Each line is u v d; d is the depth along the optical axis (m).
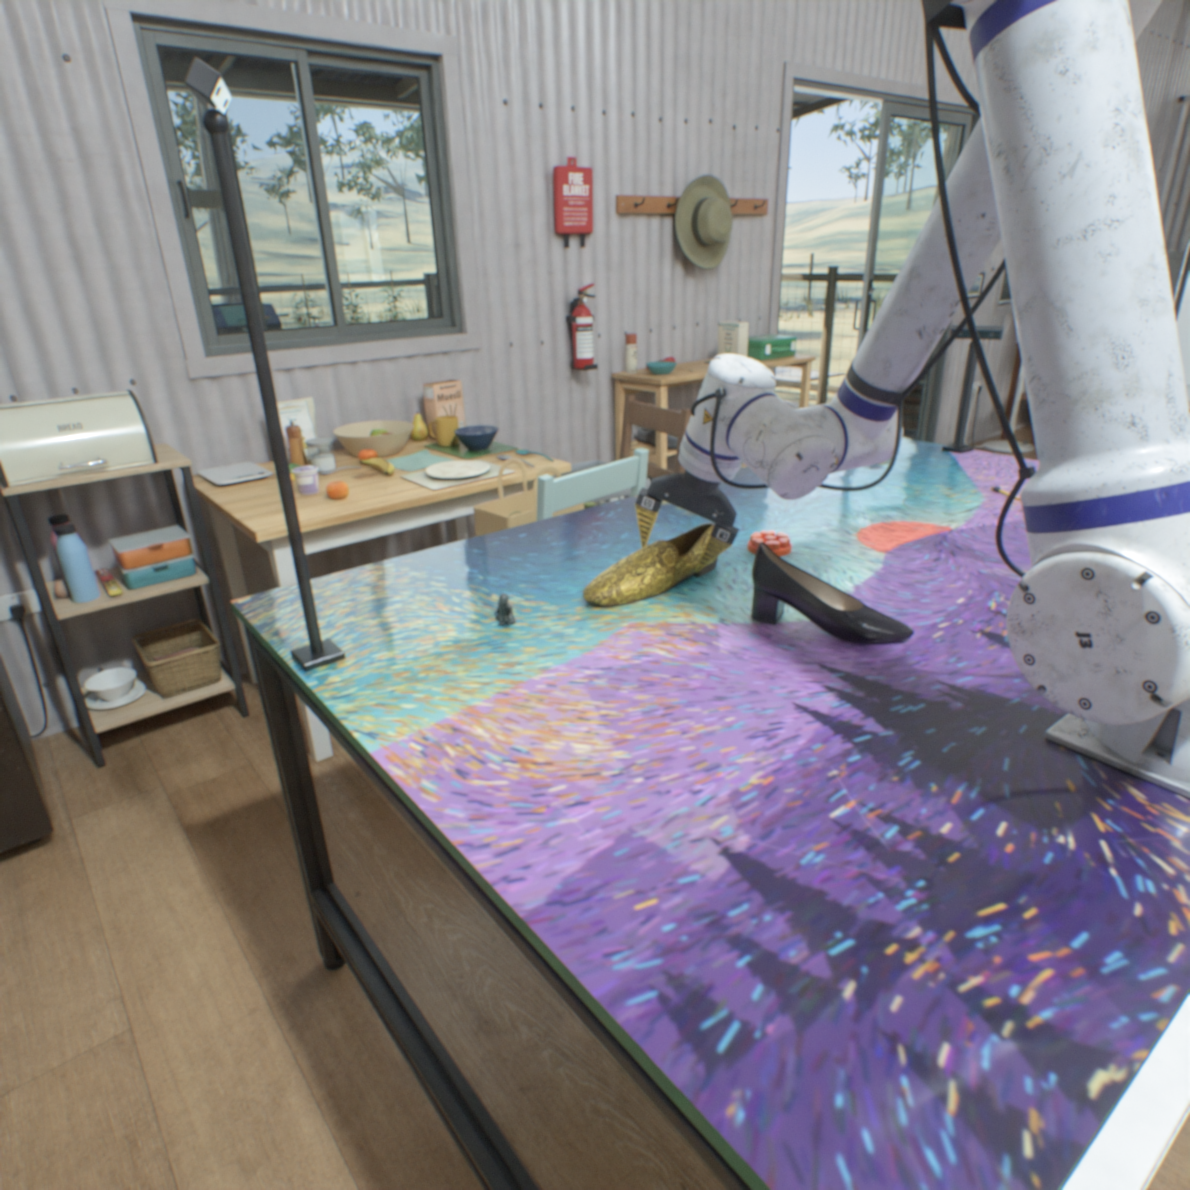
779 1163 0.497
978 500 1.756
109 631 2.541
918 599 1.277
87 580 2.211
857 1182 0.486
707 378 1.132
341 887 1.873
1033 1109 0.524
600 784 0.855
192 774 2.301
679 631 1.192
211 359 2.481
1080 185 0.641
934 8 0.686
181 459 2.250
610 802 0.826
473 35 2.708
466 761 0.900
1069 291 0.659
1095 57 0.627
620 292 3.408
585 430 3.521
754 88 3.547
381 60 2.594
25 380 2.206
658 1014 0.596
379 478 2.427
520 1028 1.520
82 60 2.092
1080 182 0.641
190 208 2.367
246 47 2.332
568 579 1.392
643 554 1.325
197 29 2.239
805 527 1.617
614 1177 1.272
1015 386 5.754
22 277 2.137
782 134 3.722
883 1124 0.517
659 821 0.797
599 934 0.667
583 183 3.087
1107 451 0.665
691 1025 0.587
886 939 0.655
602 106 3.085
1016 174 0.674
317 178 2.558
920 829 0.776
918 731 0.932
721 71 3.400
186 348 2.429
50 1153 1.328
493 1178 1.067
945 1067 0.552
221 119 0.860
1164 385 0.650
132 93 2.163
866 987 0.613
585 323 3.229
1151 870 0.718
